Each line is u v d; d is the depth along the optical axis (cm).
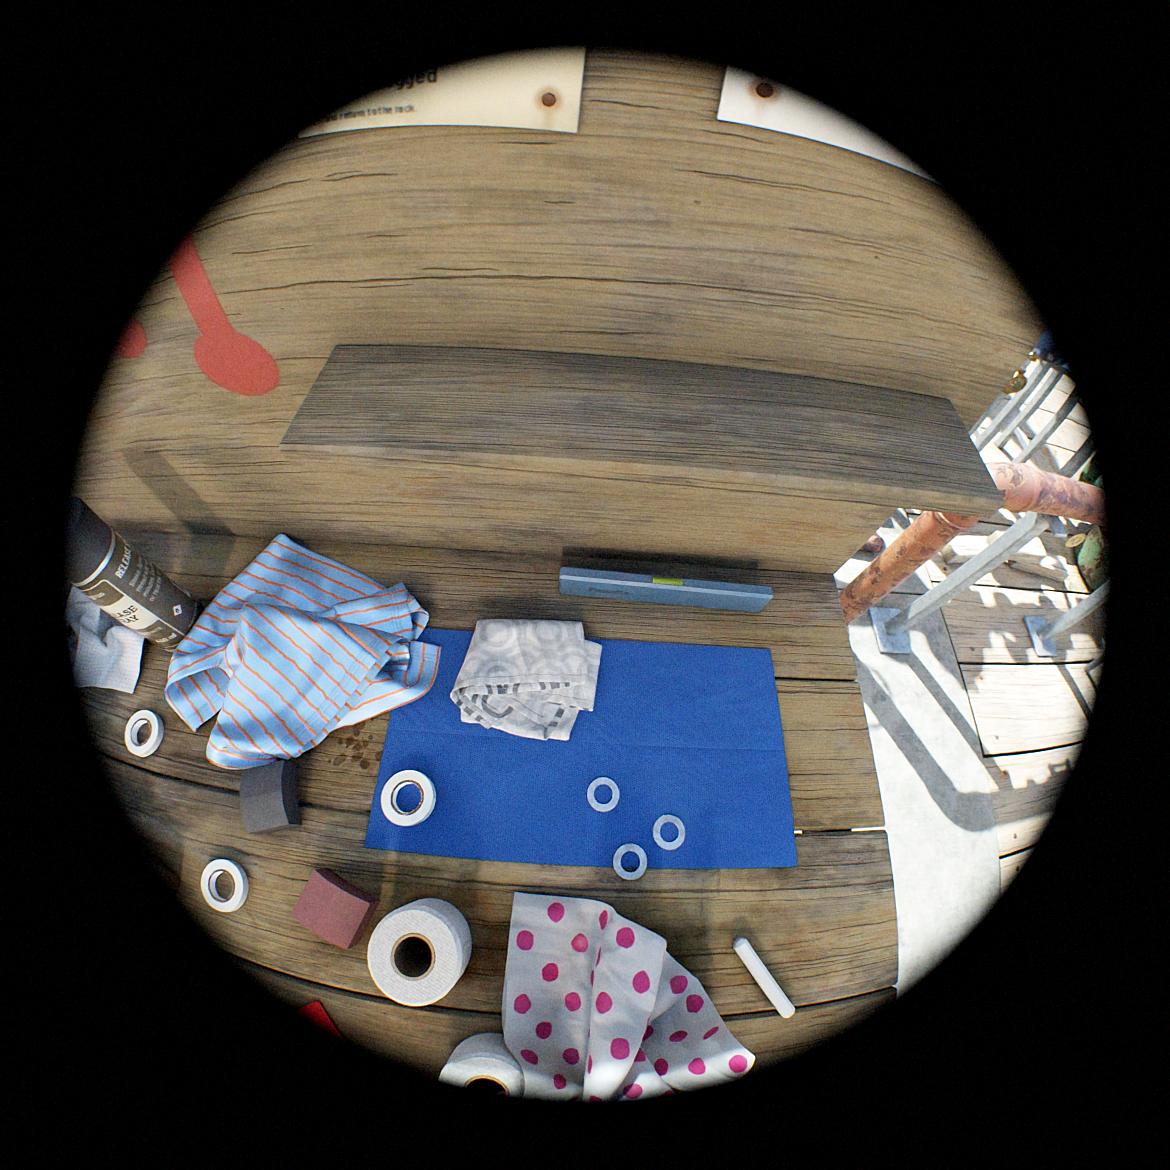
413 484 43.3
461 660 46.3
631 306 27.6
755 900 36.7
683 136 19.4
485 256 25.2
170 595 41.0
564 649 45.7
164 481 43.4
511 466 26.1
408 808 39.1
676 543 50.0
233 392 33.7
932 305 25.4
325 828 37.7
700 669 47.1
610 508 45.2
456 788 40.2
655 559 53.0
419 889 35.9
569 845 38.4
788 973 33.7
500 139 19.9
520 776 41.1
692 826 39.6
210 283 25.6
